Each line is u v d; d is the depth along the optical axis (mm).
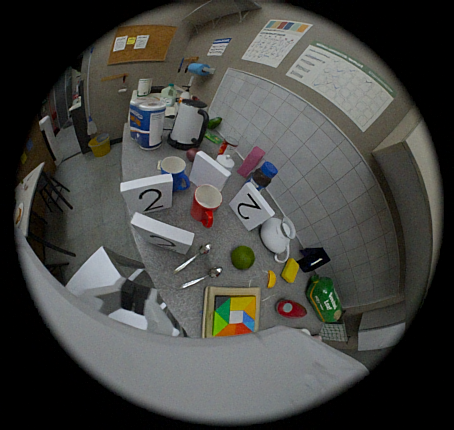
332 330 329
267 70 311
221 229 397
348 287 334
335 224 379
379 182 191
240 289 307
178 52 546
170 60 623
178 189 379
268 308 317
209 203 401
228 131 668
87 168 879
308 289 395
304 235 515
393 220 156
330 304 296
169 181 255
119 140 1272
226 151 529
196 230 359
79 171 786
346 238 344
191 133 452
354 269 314
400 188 86
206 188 347
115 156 1184
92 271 189
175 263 287
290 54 179
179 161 352
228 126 652
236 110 557
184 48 514
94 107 506
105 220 846
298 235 542
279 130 440
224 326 225
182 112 365
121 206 1001
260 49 235
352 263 324
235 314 251
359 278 286
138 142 390
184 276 280
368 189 234
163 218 331
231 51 331
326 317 302
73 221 593
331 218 389
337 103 202
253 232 446
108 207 914
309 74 203
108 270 225
